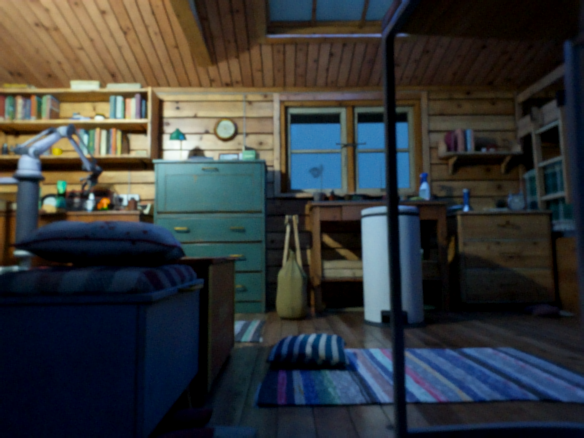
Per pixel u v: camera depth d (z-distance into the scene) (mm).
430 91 3430
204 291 1159
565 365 1507
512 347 1785
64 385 692
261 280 2884
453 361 1546
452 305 3110
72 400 690
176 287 854
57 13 2706
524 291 2894
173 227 2911
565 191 2706
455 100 3425
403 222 2346
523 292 2894
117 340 698
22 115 3186
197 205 2921
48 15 2726
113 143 3194
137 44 2956
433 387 1249
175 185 2936
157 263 931
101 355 696
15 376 693
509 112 3421
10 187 3329
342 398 1161
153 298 707
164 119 3388
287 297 2560
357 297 3279
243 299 2872
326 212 2911
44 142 2503
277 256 3300
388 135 939
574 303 2771
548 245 2924
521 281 2900
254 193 2933
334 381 1314
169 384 838
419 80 3357
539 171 3001
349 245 3314
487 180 3388
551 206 2955
